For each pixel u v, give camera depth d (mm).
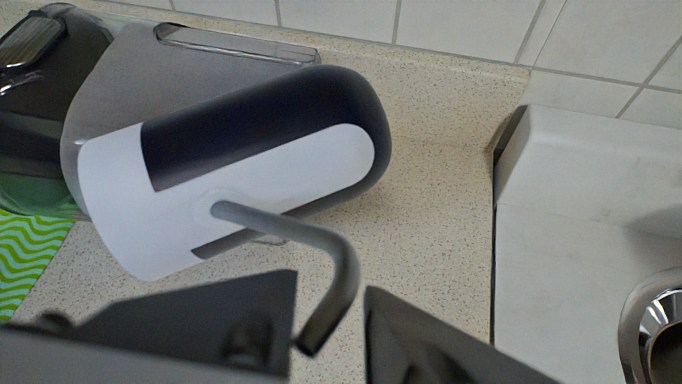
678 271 344
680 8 280
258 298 83
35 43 277
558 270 344
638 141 319
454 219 372
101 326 56
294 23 366
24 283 327
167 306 68
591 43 316
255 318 73
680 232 359
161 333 58
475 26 328
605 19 299
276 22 370
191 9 379
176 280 333
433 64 348
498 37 331
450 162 412
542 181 353
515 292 332
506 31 325
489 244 358
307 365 296
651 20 292
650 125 330
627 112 360
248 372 53
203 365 52
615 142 318
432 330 88
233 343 65
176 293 75
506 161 379
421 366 67
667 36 298
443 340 83
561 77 347
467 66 347
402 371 71
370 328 104
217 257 346
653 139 321
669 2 279
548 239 362
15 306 316
